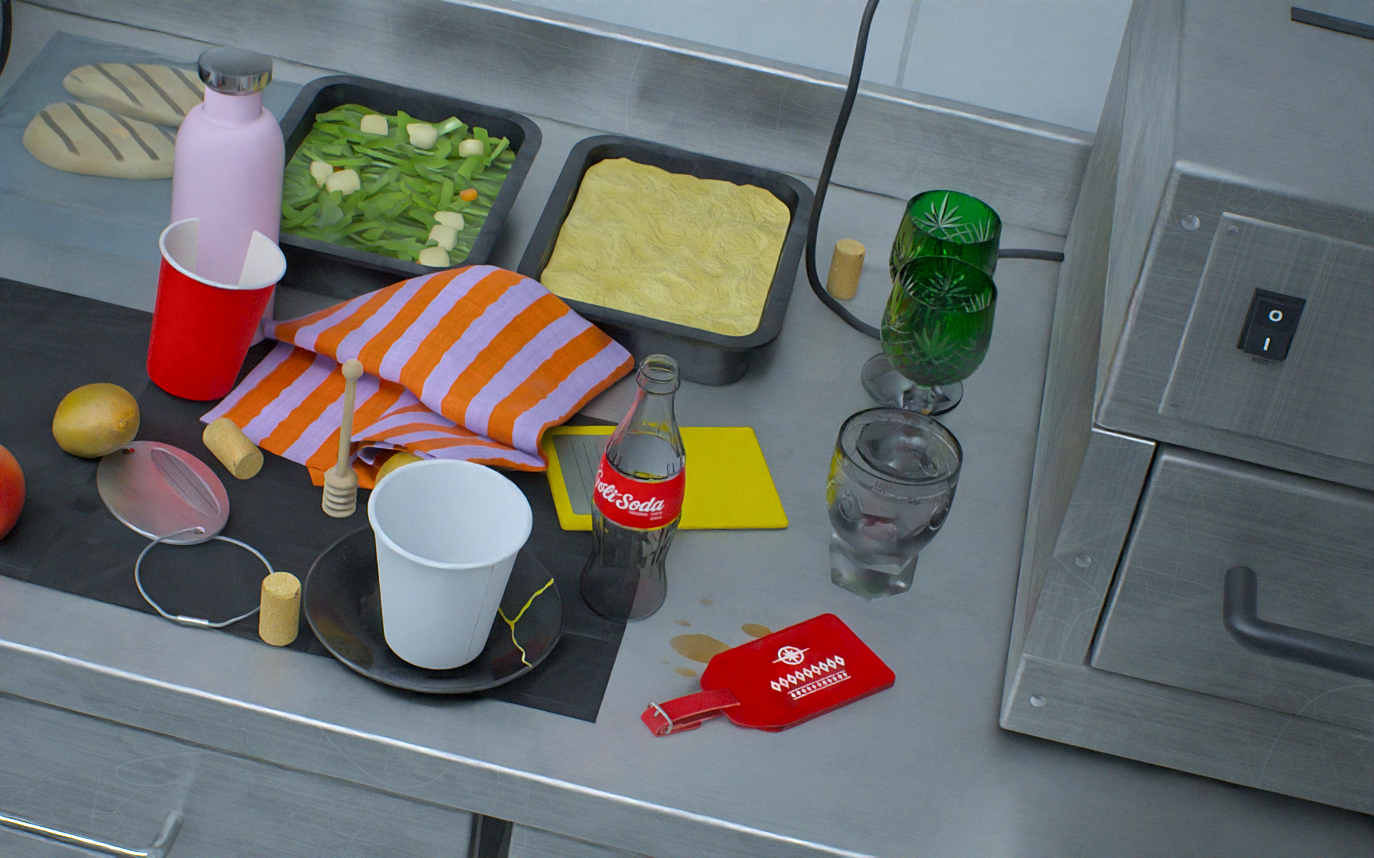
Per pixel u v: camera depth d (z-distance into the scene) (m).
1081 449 1.369
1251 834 1.459
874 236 1.900
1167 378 1.315
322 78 1.864
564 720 1.450
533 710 1.453
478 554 1.468
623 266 1.746
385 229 1.744
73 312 1.678
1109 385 1.326
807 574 1.583
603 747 1.438
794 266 1.760
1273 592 1.377
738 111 1.926
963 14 1.889
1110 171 1.613
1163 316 1.294
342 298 1.731
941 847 1.415
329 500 1.552
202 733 1.440
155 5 1.965
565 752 1.430
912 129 1.907
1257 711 1.432
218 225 1.609
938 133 1.905
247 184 1.599
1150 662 1.420
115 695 1.435
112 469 1.550
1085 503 1.371
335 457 1.592
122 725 1.457
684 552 1.582
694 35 1.941
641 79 1.925
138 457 1.563
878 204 1.936
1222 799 1.478
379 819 1.460
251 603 1.484
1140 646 1.415
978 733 1.493
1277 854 1.449
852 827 1.417
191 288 1.562
